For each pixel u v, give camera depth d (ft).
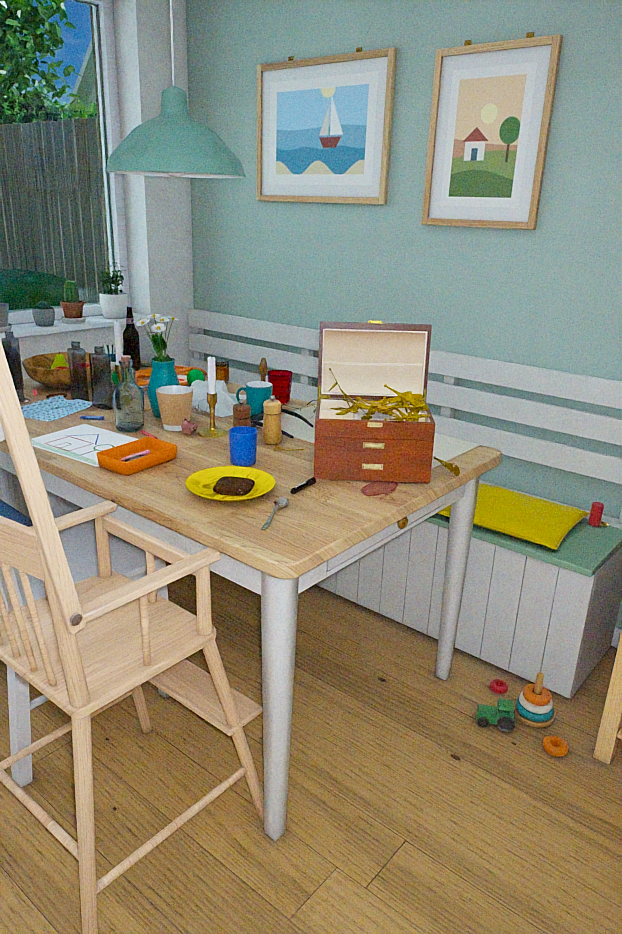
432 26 7.206
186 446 6.038
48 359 8.086
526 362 7.479
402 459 5.324
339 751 6.032
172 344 10.497
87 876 4.041
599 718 6.539
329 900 4.734
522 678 7.065
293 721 6.365
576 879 4.944
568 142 6.656
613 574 6.833
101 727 6.214
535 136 6.797
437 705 6.637
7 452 5.997
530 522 6.728
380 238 8.239
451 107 7.253
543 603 6.641
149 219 9.630
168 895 4.728
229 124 9.267
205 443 6.131
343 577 8.256
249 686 6.807
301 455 5.918
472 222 7.392
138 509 4.918
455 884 4.880
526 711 6.424
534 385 7.283
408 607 7.730
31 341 8.750
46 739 5.256
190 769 5.787
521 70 6.723
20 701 5.332
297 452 5.987
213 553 4.342
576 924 4.630
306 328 9.091
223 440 6.225
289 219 9.030
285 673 4.646
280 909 4.660
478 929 4.579
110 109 9.269
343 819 5.363
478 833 5.283
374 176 8.036
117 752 5.938
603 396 6.860
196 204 10.036
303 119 8.455
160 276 10.014
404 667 7.171
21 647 4.297
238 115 9.131
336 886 4.833
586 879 4.947
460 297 7.777
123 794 5.519
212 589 8.498
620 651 5.652
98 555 5.059
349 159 8.188
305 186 8.689
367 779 5.747
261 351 9.682
